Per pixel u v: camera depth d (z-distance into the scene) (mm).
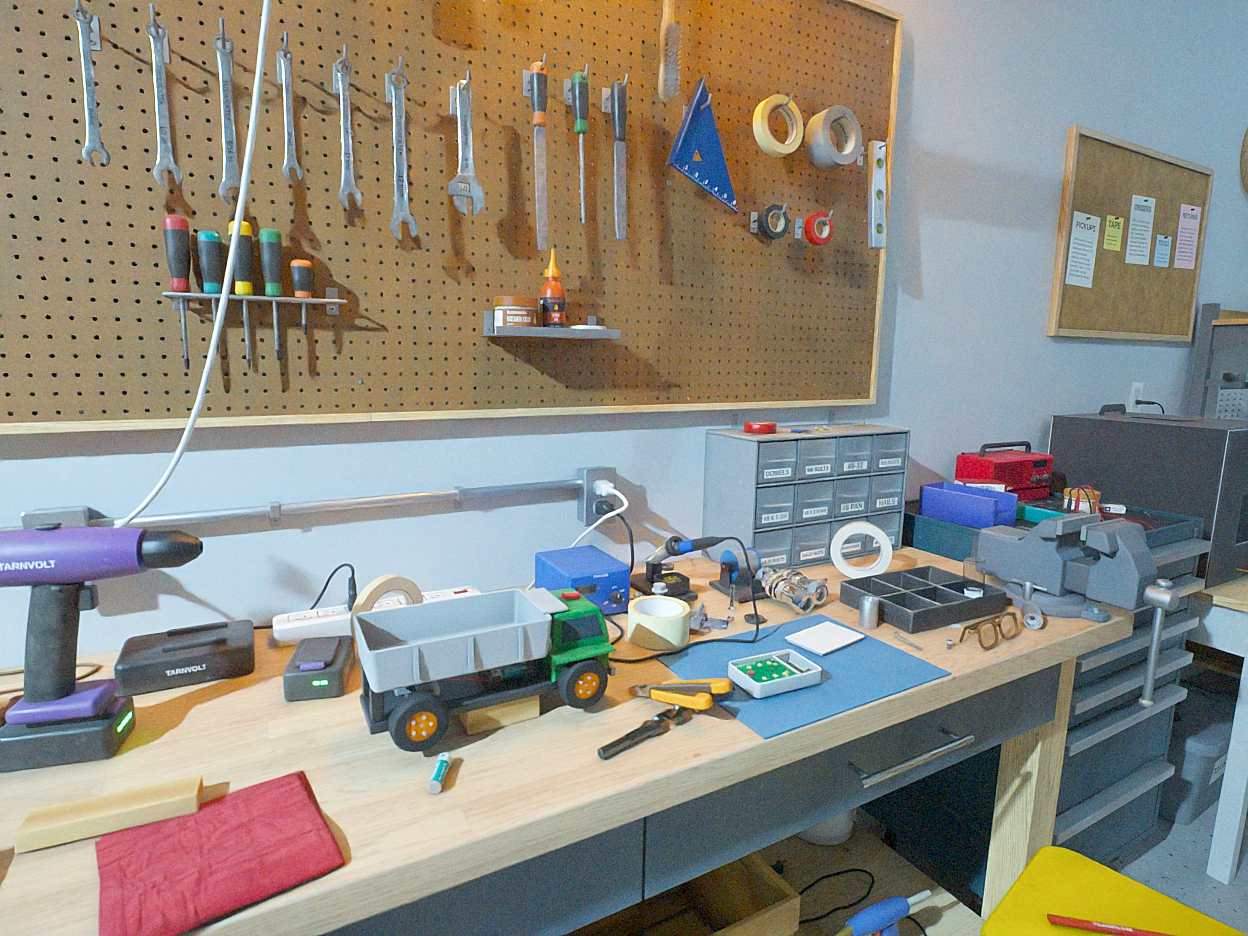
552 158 1166
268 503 1049
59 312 877
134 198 898
